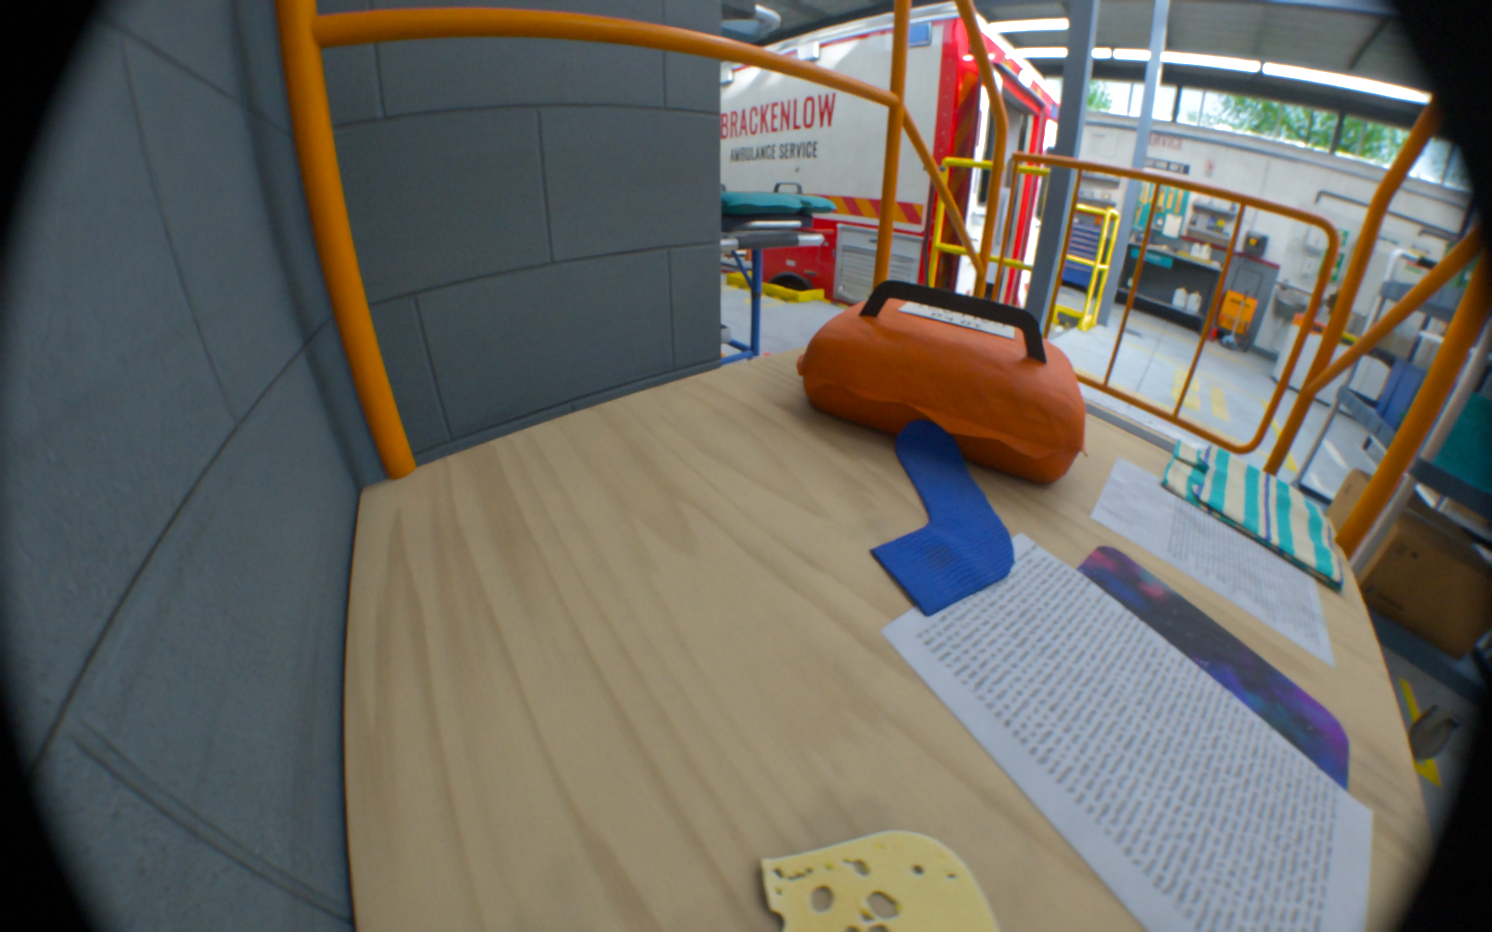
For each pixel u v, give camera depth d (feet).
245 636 0.512
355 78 1.216
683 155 2.333
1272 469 2.325
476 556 1.184
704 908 0.561
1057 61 16.643
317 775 0.571
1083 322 11.539
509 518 1.333
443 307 1.866
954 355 1.562
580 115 1.895
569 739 0.782
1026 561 1.193
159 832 0.222
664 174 2.315
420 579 1.092
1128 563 1.150
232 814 0.337
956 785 0.708
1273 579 1.034
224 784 0.346
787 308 10.790
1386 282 1.998
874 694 0.880
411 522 1.291
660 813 0.682
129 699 0.247
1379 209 1.305
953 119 7.742
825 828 0.664
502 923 0.506
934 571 1.157
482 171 1.729
